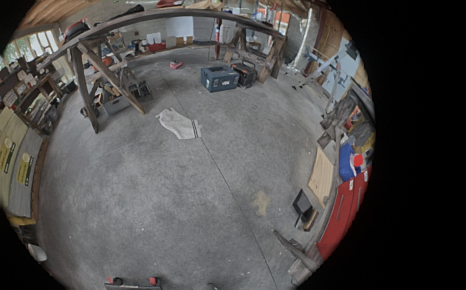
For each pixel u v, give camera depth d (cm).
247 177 66.1
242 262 31.0
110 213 55.6
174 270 33.0
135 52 118.2
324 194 36.0
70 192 61.0
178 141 88.1
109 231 47.3
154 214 57.0
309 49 137.8
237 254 35.7
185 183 68.5
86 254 30.4
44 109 116.5
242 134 87.4
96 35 61.9
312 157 62.3
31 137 64.5
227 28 127.2
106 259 32.6
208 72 114.6
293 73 188.7
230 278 24.4
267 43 401.5
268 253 29.6
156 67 186.1
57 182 64.6
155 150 84.6
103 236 44.1
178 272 32.0
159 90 134.0
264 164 69.5
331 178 40.1
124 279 24.1
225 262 33.7
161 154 82.3
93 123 89.9
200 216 55.0
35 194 44.4
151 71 175.6
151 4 256.2
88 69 303.8
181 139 89.0
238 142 83.3
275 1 160.1
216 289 17.1
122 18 47.2
